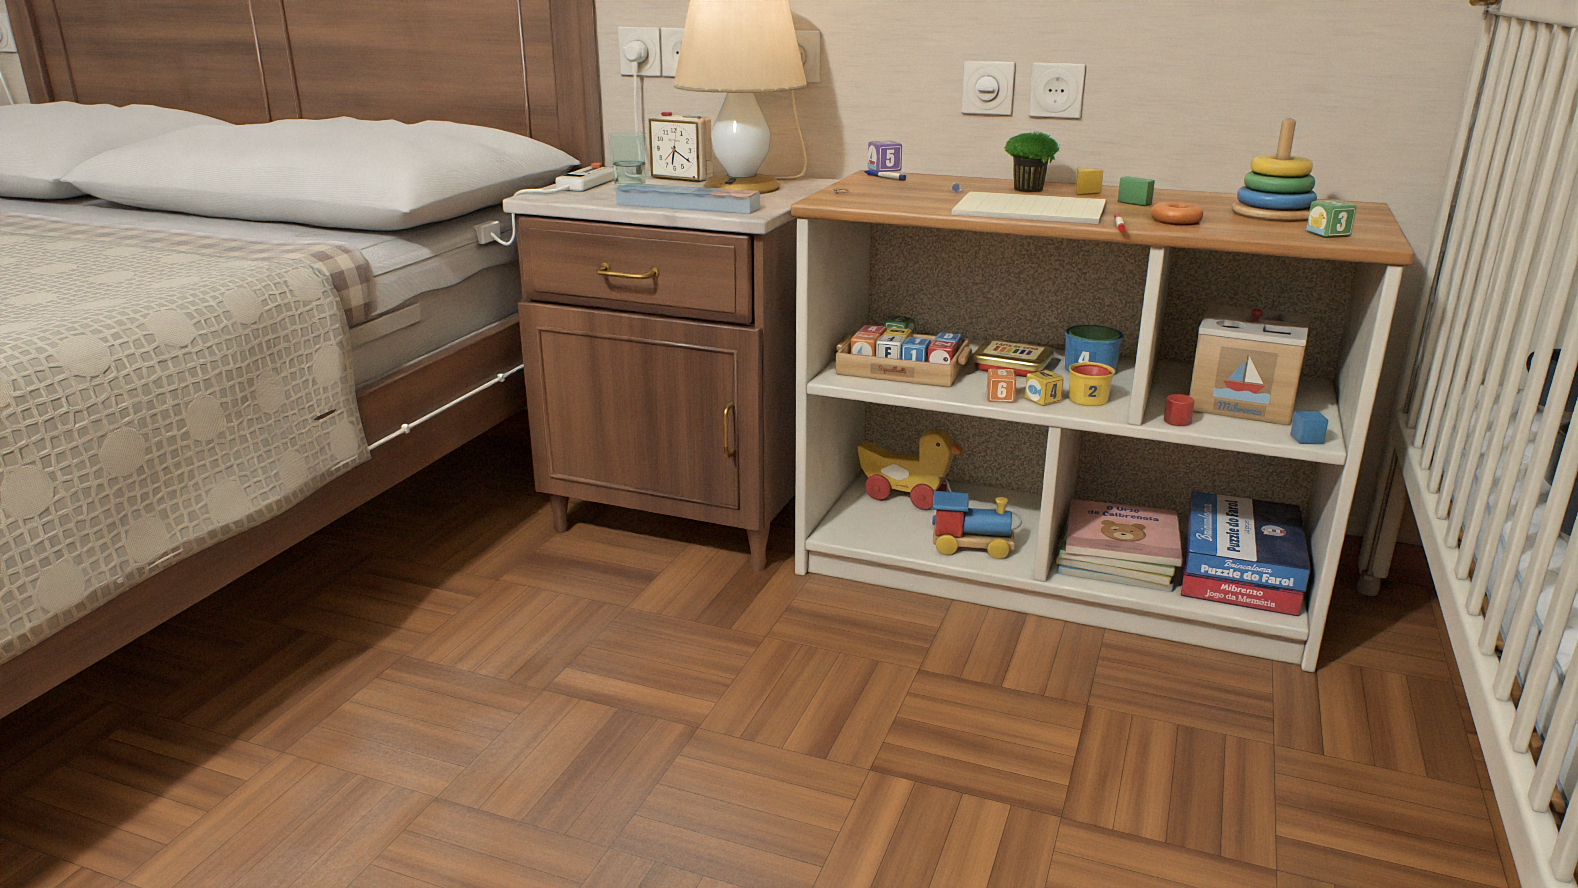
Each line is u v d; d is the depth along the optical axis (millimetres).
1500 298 1253
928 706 1551
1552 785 875
